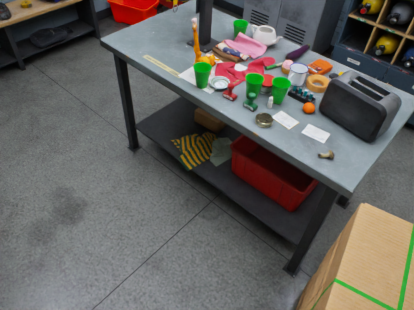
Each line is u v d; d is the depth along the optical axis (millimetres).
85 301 1762
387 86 1686
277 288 1849
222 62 1742
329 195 1381
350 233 1147
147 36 1919
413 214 2212
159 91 2977
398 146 2634
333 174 1285
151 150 2499
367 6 2436
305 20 3014
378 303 991
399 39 2570
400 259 1089
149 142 2554
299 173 2115
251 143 2150
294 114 1512
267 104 1527
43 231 2022
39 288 1797
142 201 2194
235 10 4016
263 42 1849
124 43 1859
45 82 2998
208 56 1693
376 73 2656
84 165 2377
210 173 2091
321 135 1423
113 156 2445
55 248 1952
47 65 3174
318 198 1996
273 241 2039
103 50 3387
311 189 1956
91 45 3441
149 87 3010
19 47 3151
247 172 1982
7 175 2291
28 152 2437
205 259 1944
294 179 2081
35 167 2347
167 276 1869
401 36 2592
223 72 1697
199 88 1613
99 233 2028
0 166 2341
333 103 1441
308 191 1895
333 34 3366
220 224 2103
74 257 1921
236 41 1899
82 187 2249
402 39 2424
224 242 2021
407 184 2380
